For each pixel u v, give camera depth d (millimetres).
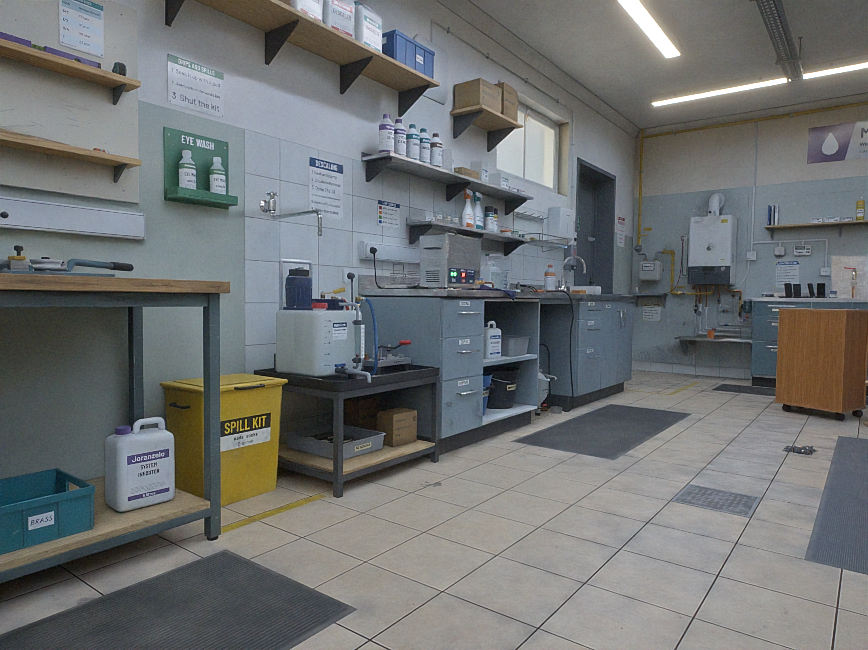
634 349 7035
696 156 6587
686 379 6253
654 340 6890
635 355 7030
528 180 5105
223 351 2651
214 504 1979
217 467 1983
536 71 4931
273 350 2865
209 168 2552
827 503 2419
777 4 3665
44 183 2031
